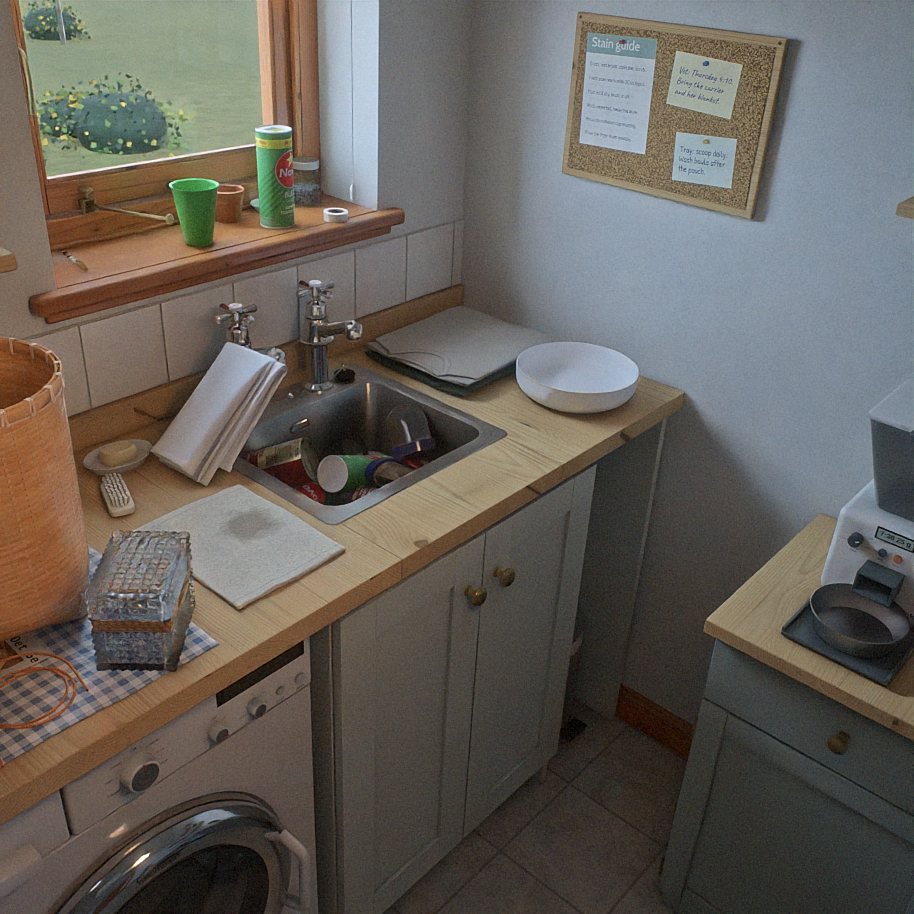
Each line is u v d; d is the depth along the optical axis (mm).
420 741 1675
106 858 1245
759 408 1860
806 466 1835
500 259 2164
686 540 2087
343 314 2009
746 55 1628
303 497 1539
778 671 1524
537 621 1851
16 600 1163
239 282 1775
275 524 1461
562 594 1873
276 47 1883
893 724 1384
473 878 1981
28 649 1205
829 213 1643
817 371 1755
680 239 1848
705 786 1716
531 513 1662
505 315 2212
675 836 1813
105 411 1643
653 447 2010
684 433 1995
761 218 1727
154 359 1695
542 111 1956
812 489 1844
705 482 2002
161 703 1141
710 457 1973
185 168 1829
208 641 1234
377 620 1426
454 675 1664
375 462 1740
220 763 1336
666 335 1943
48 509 1157
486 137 2073
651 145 1802
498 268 2177
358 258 1983
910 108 1505
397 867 1783
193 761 1292
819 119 1601
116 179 1732
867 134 1560
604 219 1946
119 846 1254
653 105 1772
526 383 1842
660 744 2326
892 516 1532
